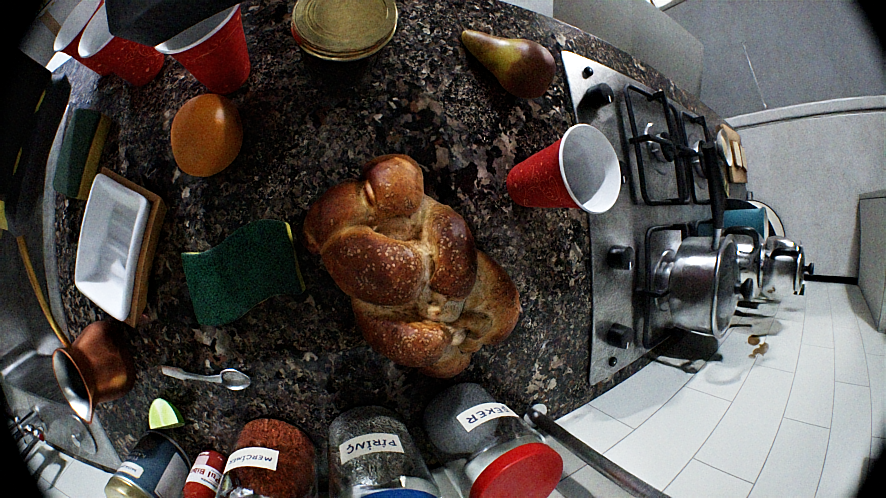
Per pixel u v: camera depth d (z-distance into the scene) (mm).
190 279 184
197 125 149
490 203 316
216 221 214
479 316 265
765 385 248
